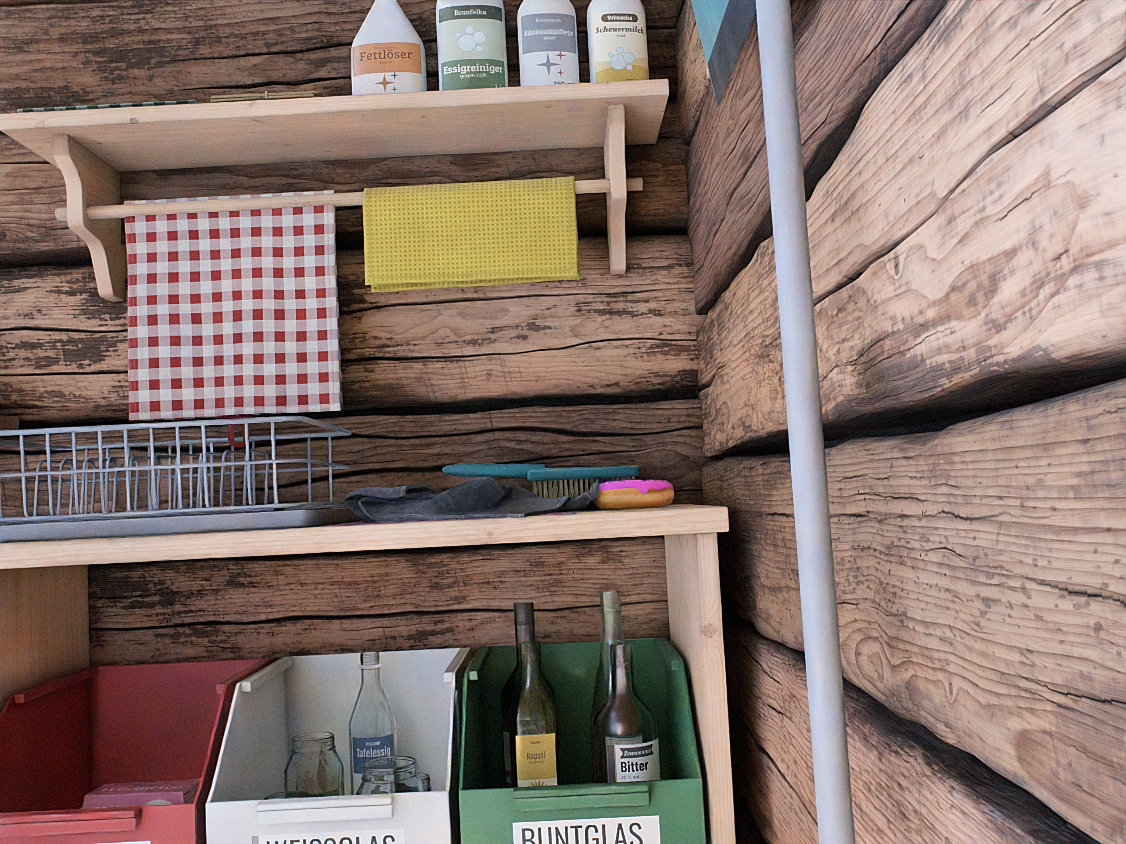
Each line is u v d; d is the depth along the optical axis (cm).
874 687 79.2
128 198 167.9
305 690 159.0
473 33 155.3
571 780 157.8
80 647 159.2
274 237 155.7
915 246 63.0
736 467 133.9
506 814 122.7
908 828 71.8
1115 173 40.3
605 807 122.7
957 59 55.6
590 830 122.5
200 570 164.2
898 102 64.6
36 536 125.4
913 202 63.2
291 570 164.3
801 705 102.8
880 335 70.8
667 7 169.5
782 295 73.1
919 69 61.0
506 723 149.2
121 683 159.3
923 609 66.0
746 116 113.4
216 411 154.3
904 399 68.0
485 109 149.6
